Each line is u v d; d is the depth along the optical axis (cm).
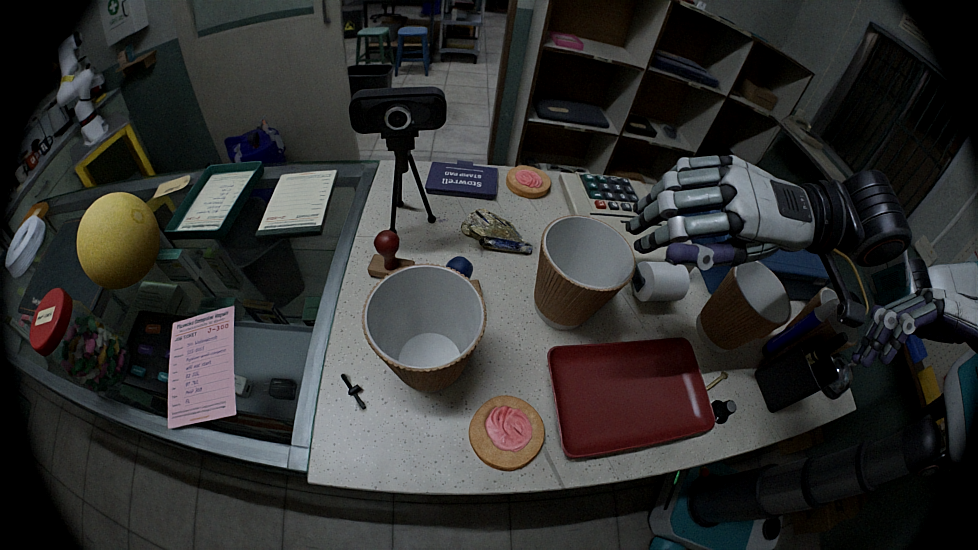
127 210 28.5
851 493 38.1
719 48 129.1
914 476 52.1
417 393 34.1
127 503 67.7
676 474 99.3
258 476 93.6
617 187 54.6
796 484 52.4
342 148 186.1
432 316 35.6
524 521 100.2
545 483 30.2
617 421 34.3
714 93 132.0
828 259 20.7
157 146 158.4
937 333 13.0
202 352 31.9
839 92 100.3
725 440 34.1
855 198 18.8
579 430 33.4
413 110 28.5
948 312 10.2
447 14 305.8
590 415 34.5
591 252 39.6
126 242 28.3
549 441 32.8
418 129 30.5
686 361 39.0
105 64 92.8
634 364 38.7
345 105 162.8
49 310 16.3
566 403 35.0
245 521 82.7
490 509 101.6
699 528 82.4
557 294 34.2
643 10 118.8
